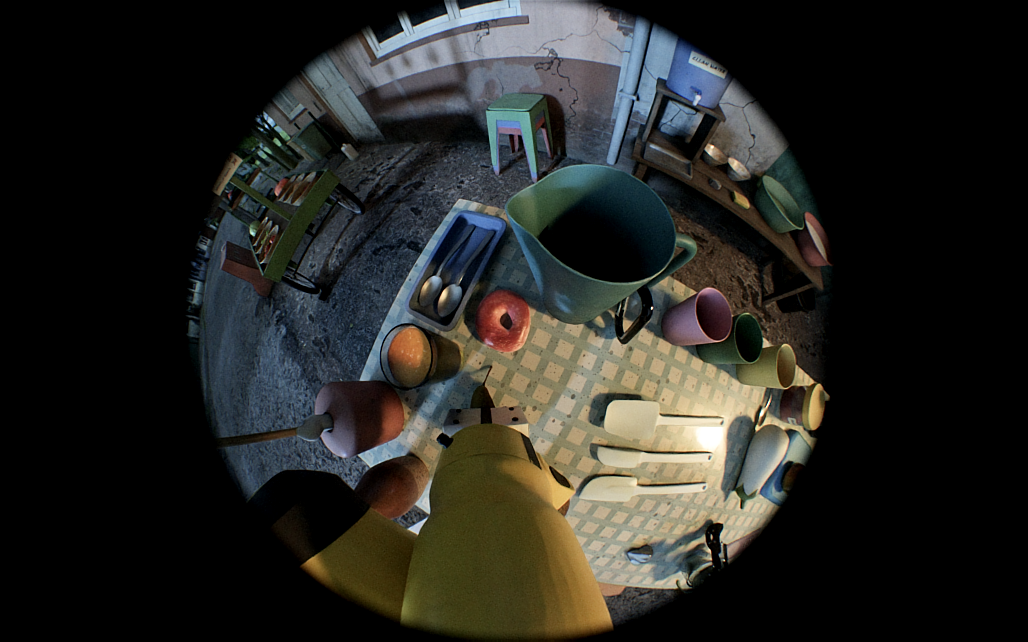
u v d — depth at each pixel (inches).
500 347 11.77
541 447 10.90
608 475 9.85
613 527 8.74
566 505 7.87
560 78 27.74
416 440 11.92
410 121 53.38
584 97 30.38
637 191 5.98
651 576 6.58
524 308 11.95
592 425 10.78
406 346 9.14
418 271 14.64
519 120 32.79
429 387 12.61
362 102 44.19
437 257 14.01
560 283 6.53
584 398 11.21
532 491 3.55
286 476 2.17
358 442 8.14
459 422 7.44
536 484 3.92
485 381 11.51
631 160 40.96
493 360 12.44
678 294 11.58
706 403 9.69
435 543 1.99
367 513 2.95
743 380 8.92
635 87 21.79
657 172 39.59
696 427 9.47
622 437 10.30
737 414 8.90
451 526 2.30
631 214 7.03
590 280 5.11
